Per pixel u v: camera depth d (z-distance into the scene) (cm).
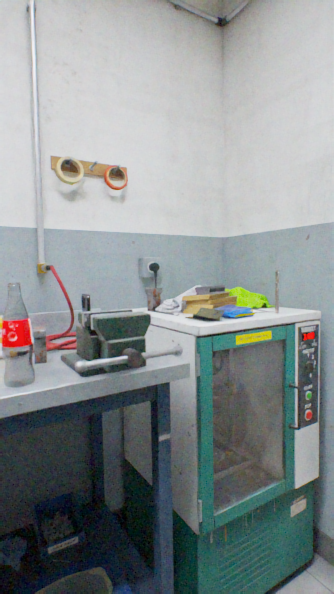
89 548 113.7
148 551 127.6
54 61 128.0
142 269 147.2
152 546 124.6
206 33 164.0
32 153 125.4
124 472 151.1
